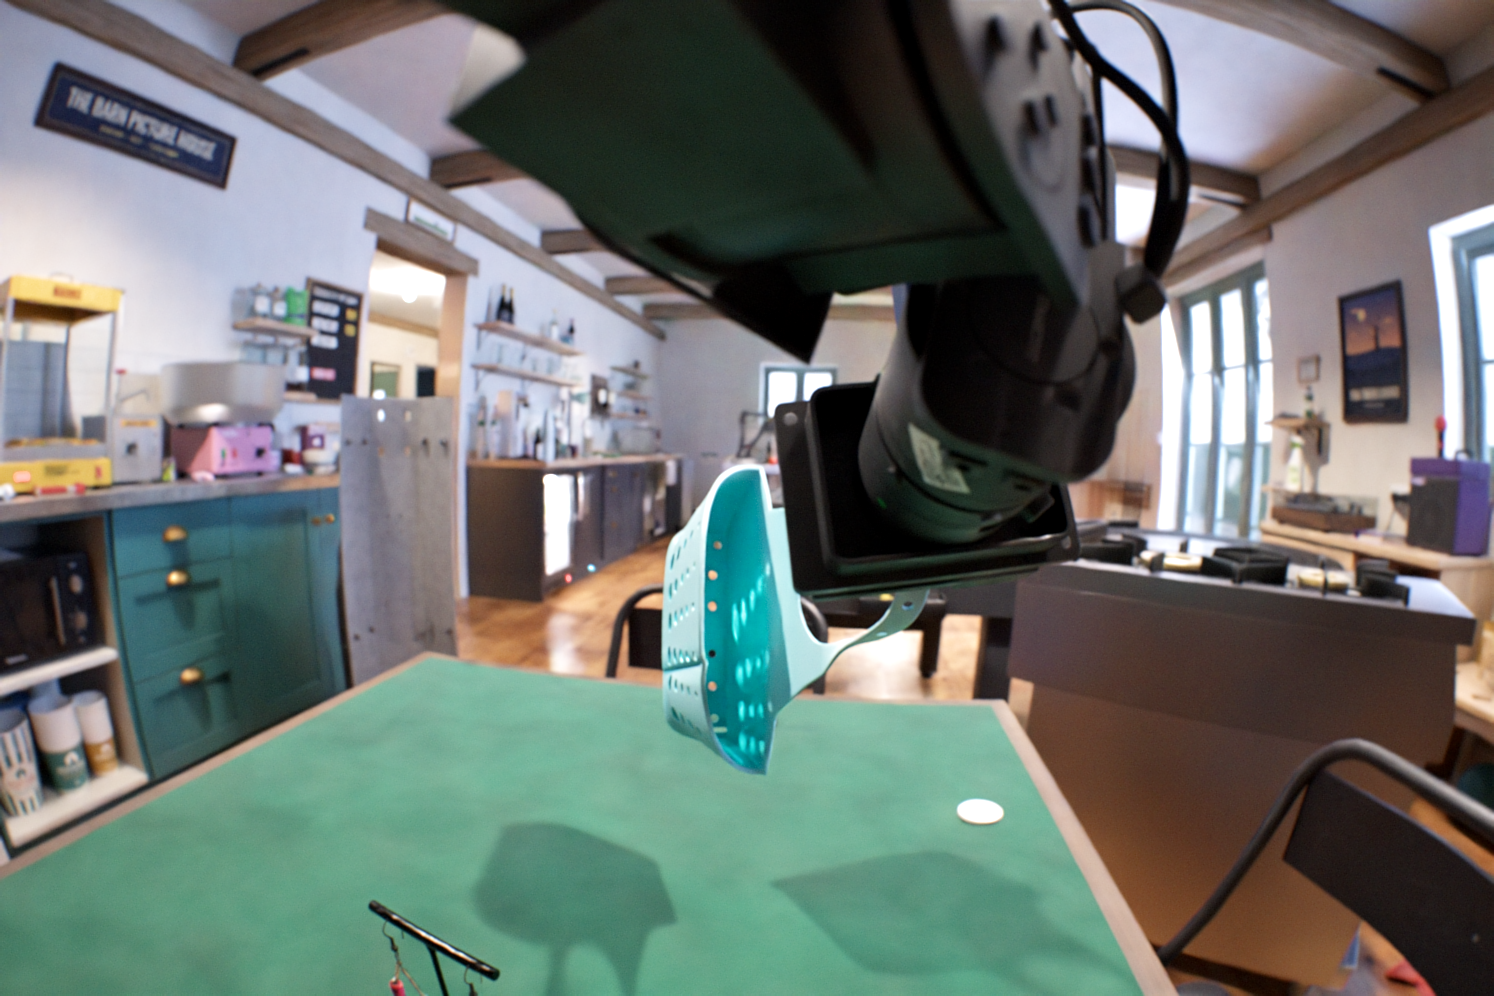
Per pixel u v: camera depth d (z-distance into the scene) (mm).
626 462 5776
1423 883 295
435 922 333
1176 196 115
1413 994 576
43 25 766
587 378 6312
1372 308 1964
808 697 801
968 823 493
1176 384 4262
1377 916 338
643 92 66
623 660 3138
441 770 540
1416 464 1536
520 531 4151
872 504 212
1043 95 81
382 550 1427
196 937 243
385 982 268
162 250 1654
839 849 463
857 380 8658
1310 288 2442
